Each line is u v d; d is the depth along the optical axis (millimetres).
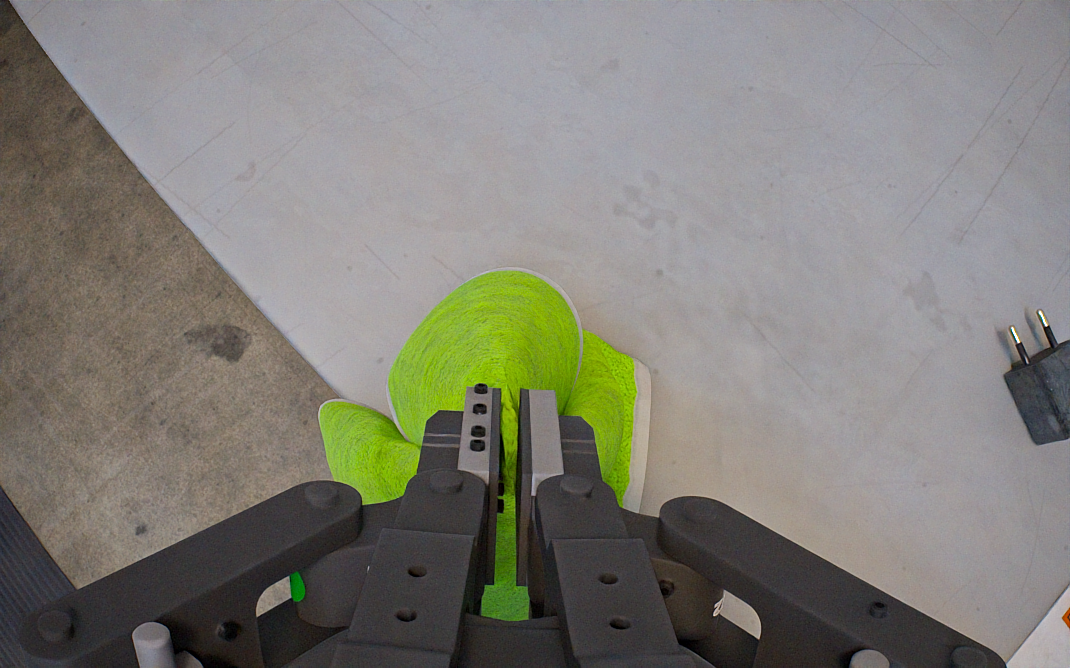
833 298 396
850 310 396
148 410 1098
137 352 1112
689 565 134
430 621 103
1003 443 389
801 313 394
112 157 1165
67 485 1067
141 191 1158
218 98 393
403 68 403
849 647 113
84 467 1074
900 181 412
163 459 1087
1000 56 435
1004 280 406
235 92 394
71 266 1128
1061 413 363
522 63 408
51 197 1145
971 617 371
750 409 383
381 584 109
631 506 368
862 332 394
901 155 415
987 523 381
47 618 98
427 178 392
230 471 1092
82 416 1088
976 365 396
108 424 1089
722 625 145
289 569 124
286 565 123
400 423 289
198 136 388
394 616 104
